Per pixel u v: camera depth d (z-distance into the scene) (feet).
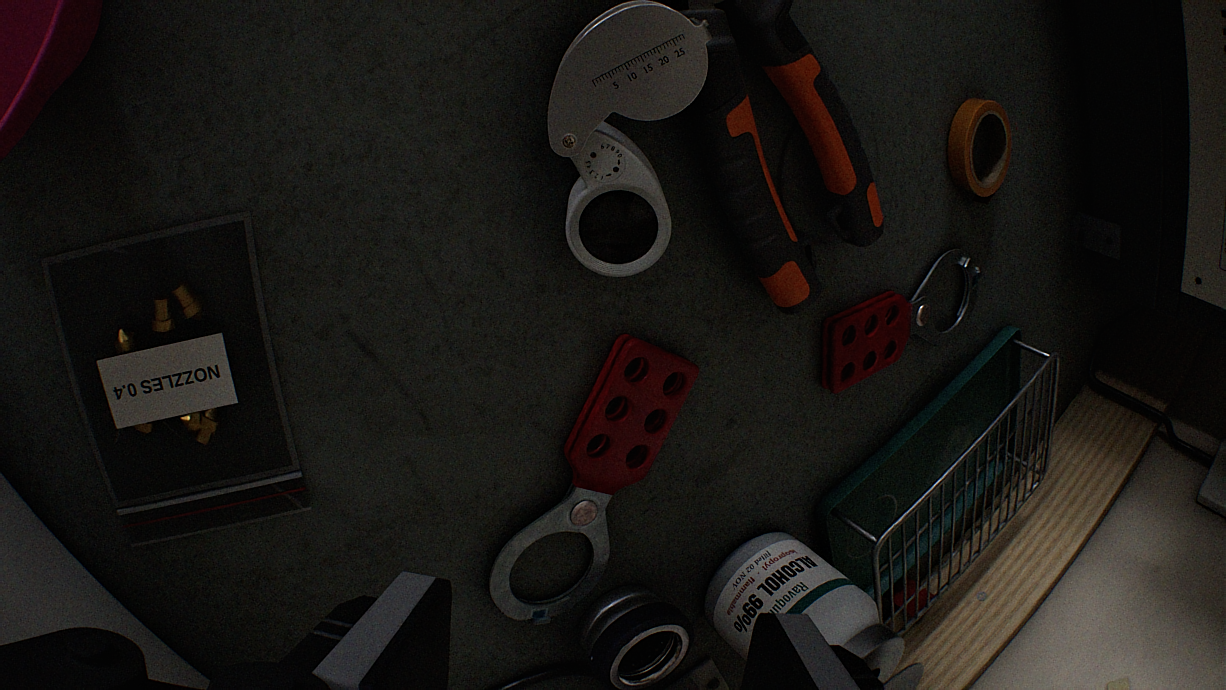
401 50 0.602
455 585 0.828
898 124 0.958
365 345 0.679
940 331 1.178
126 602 0.605
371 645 0.216
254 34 0.526
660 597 1.024
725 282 0.883
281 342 0.633
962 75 1.006
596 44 0.591
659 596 1.022
